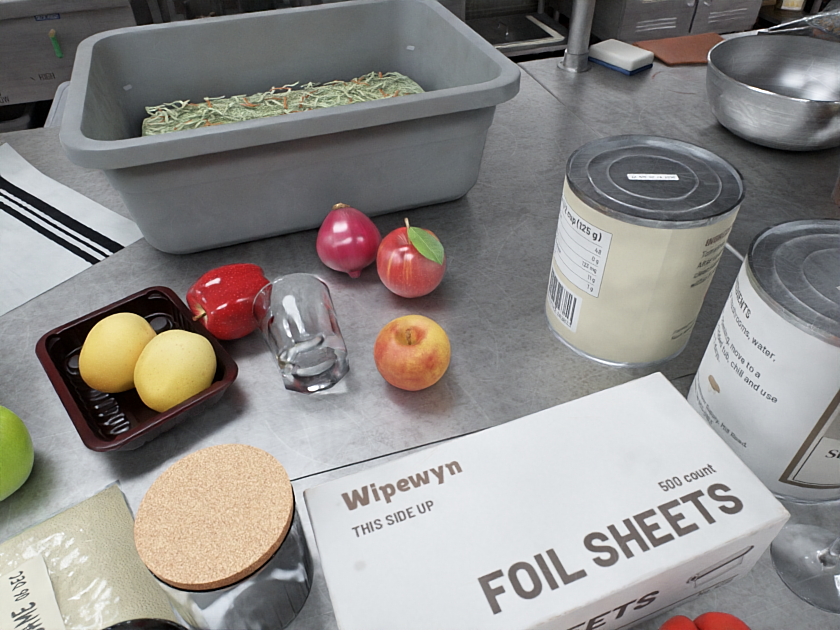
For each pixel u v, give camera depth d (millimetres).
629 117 1052
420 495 421
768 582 463
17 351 659
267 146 691
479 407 591
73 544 459
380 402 598
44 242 806
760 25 4094
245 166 699
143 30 890
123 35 884
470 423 578
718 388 512
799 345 426
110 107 820
